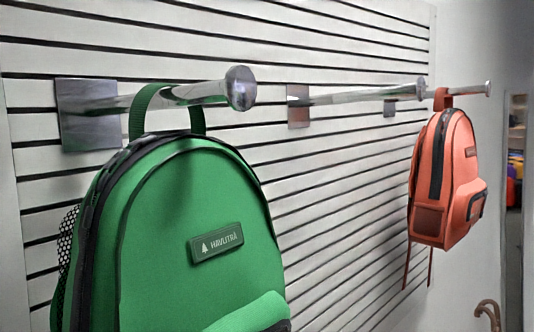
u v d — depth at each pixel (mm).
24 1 442
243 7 684
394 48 1135
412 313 1415
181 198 370
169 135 384
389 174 1153
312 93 848
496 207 2284
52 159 467
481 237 2071
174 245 362
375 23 1042
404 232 1252
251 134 713
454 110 1011
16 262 447
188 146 382
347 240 988
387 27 1095
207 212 391
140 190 343
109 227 331
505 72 2272
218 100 367
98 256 331
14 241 444
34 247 459
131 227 337
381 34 1071
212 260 387
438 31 1475
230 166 422
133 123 390
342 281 979
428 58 1329
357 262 1032
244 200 436
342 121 945
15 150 440
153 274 346
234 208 422
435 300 1589
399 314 1247
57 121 470
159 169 356
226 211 412
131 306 333
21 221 448
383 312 1160
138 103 391
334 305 956
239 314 409
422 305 1485
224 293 397
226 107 665
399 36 1155
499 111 2225
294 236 823
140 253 341
